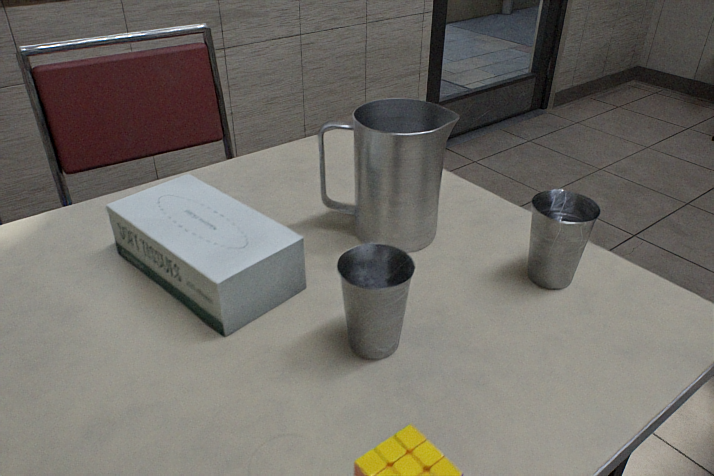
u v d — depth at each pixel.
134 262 0.706
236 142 2.099
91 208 0.831
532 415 0.524
